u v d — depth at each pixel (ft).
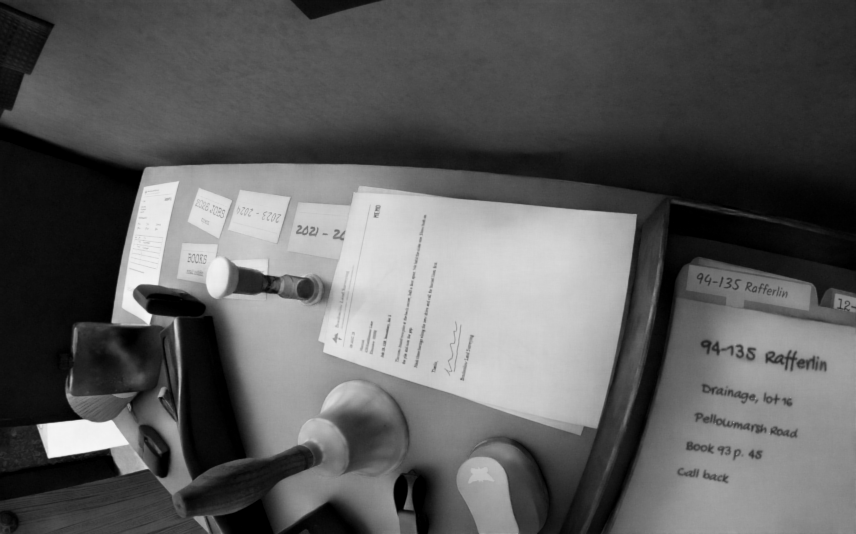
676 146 0.574
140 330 1.184
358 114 0.823
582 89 0.512
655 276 0.467
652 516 0.489
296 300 0.994
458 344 0.767
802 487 0.364
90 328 0.990
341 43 0.535
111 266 2.310
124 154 1.792
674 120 0.498
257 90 0.763
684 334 0.531
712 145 0.518
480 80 0.572
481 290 0.762
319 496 0.870
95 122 1.168
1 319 1.524
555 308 0.690
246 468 0.481
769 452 0.414
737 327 0.487
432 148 0.952
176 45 0.571
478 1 0.383
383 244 0.882
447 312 0.788
